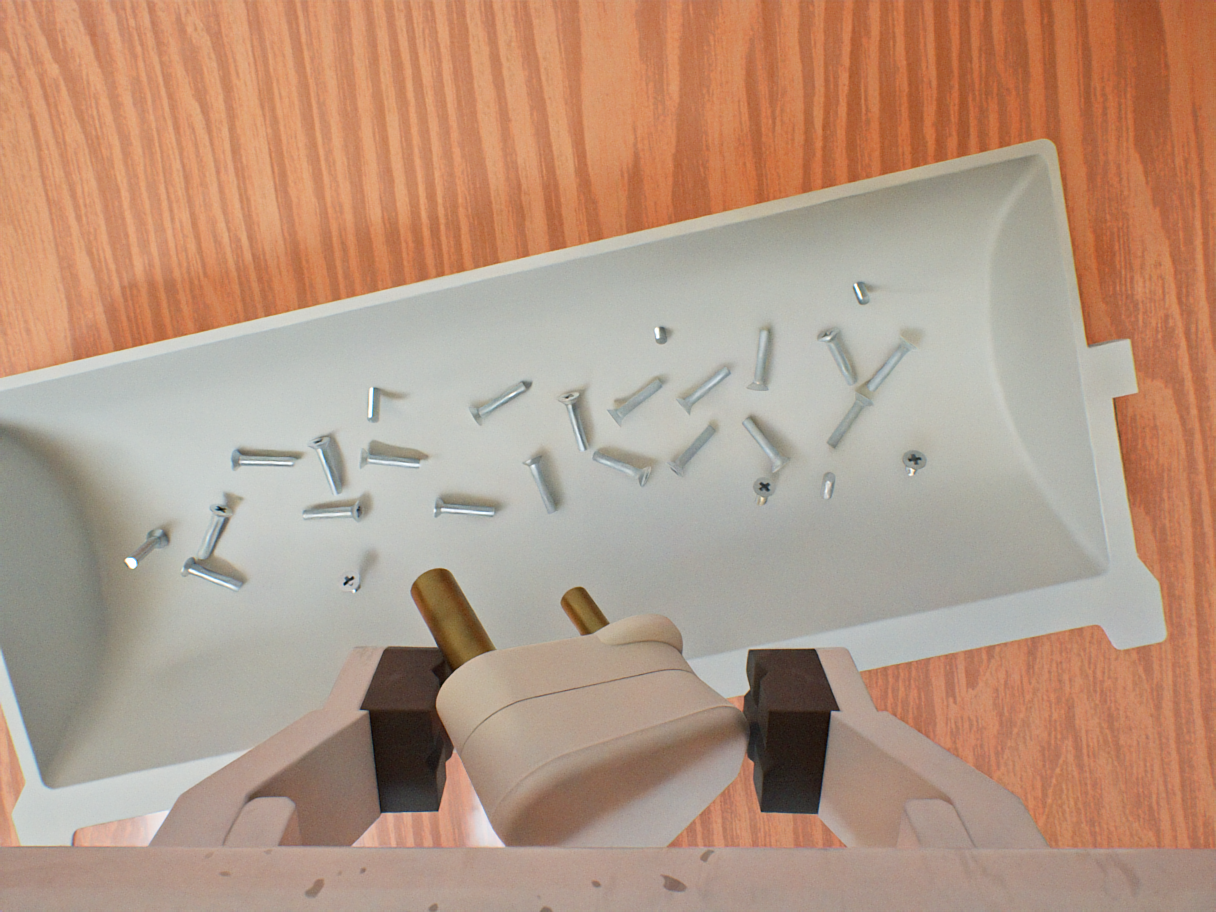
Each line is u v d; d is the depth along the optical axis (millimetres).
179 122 297
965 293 286
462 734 109
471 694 110
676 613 265
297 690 272
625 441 300
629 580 280
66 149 299
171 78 296
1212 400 296
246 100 296
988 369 293
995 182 243
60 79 297
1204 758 308
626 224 296
